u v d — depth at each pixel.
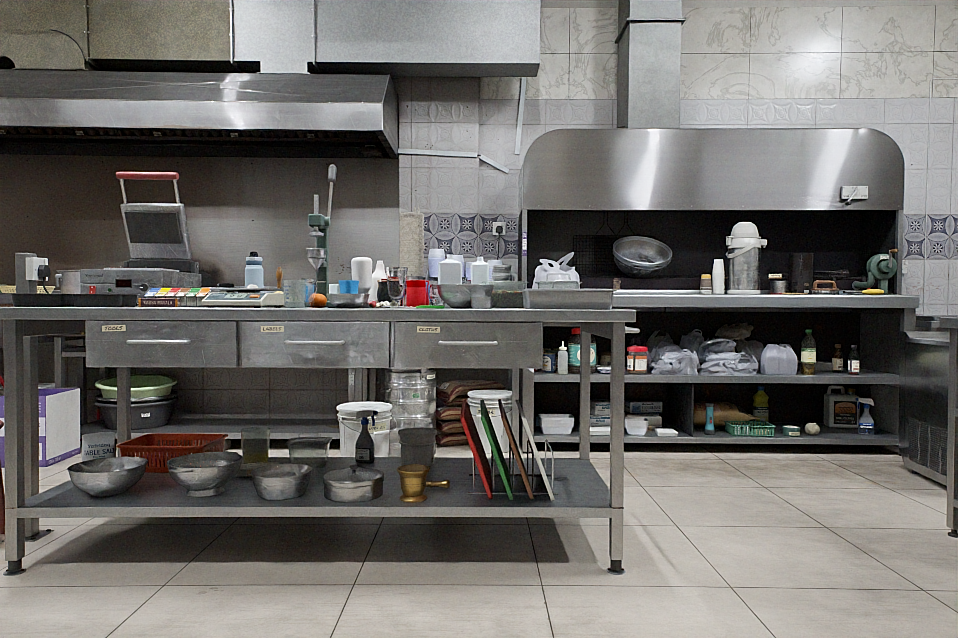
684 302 4.088
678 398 4.443
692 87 4.672
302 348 2.274
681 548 2.567
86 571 2.343
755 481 3.537
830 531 2.778
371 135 4.577
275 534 2.700
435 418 4.113
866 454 4.198
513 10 4.196
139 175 2.800
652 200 4.241
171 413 4.738
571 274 4.190
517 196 4.696
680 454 4.148
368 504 2.343
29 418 2.654
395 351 2.274
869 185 4.239
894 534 2.754
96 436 2.694
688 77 4.670
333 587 2.203
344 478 2.386
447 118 4.641
